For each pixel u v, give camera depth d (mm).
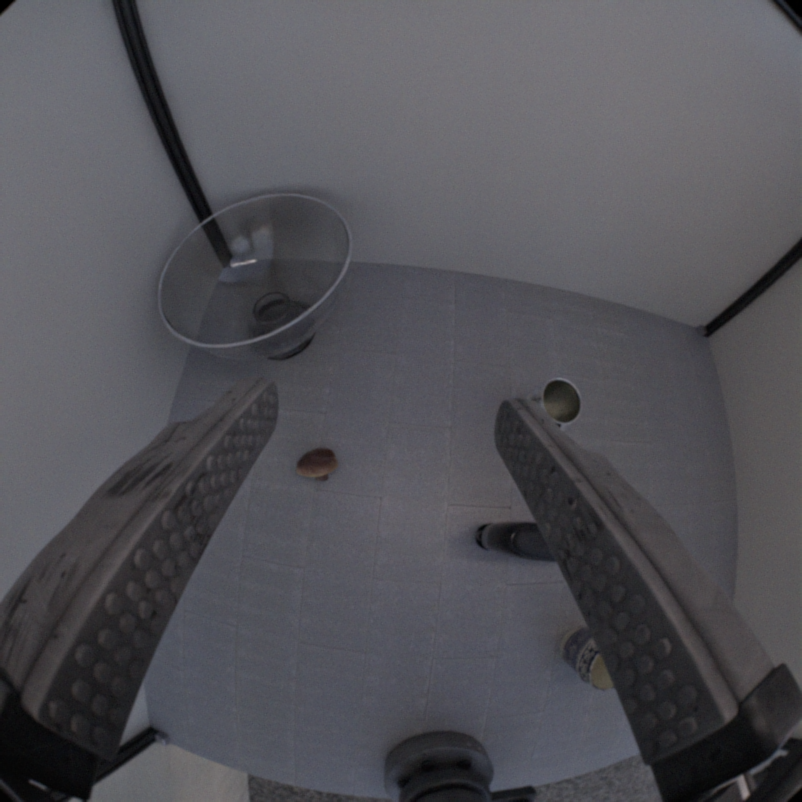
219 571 383
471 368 500
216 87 244
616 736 286
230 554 393
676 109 196
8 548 144
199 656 333
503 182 379
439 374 494
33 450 197
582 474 61
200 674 322
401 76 254
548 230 443
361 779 274
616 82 200
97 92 144
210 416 66
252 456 79
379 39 209
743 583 349
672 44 119
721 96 142
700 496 436
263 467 437
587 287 544
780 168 167
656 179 302
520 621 376
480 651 361
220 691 316
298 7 163
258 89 259
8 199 108
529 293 557
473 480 443
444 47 214
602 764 263
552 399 431
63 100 108
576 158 317
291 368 489
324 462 403
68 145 150
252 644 350
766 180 201
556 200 388
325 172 389
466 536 417
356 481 437
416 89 269
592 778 742
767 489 354
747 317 429
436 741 287
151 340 391
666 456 461
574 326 538
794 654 149
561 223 425
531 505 74
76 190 190
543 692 334
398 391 483
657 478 448
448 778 217
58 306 216
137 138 243
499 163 352
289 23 181
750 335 425
